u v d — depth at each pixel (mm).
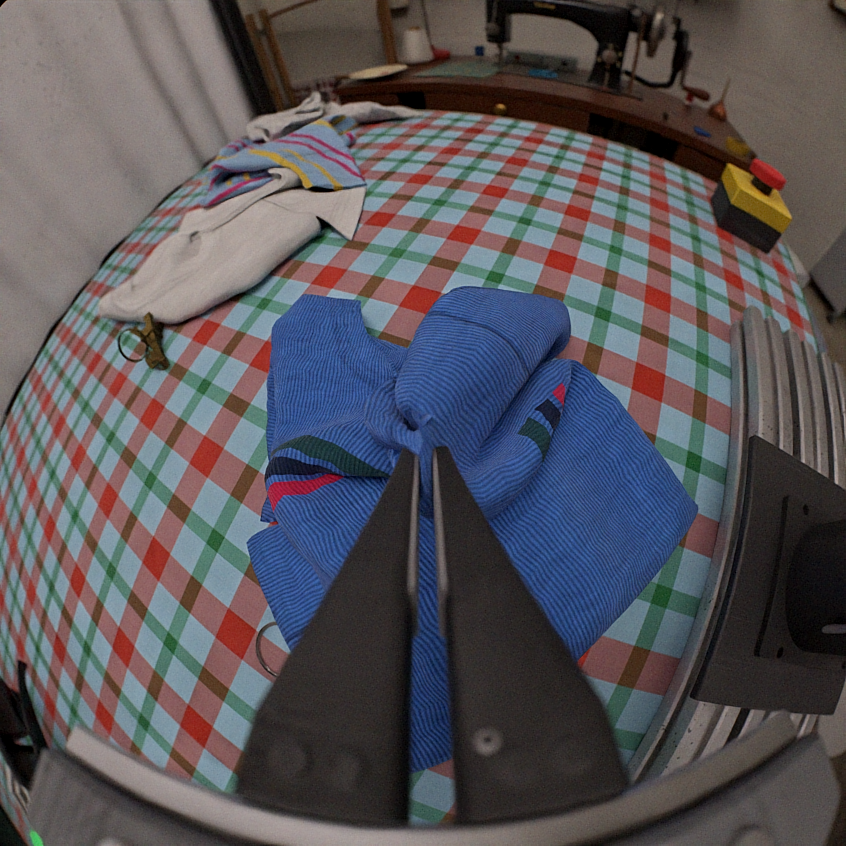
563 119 441
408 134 330
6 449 223
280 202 248
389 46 561
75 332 272
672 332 187
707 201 249
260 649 139
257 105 397
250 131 356
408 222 247
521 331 128
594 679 121
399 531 64
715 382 170
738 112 408
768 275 203
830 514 97
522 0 321
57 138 163
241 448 184
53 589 155
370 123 363
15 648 129
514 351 122
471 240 231
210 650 140
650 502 137
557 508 130
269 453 178
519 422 137
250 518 167
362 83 507
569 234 228
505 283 211
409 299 213
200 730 120
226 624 146
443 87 463
